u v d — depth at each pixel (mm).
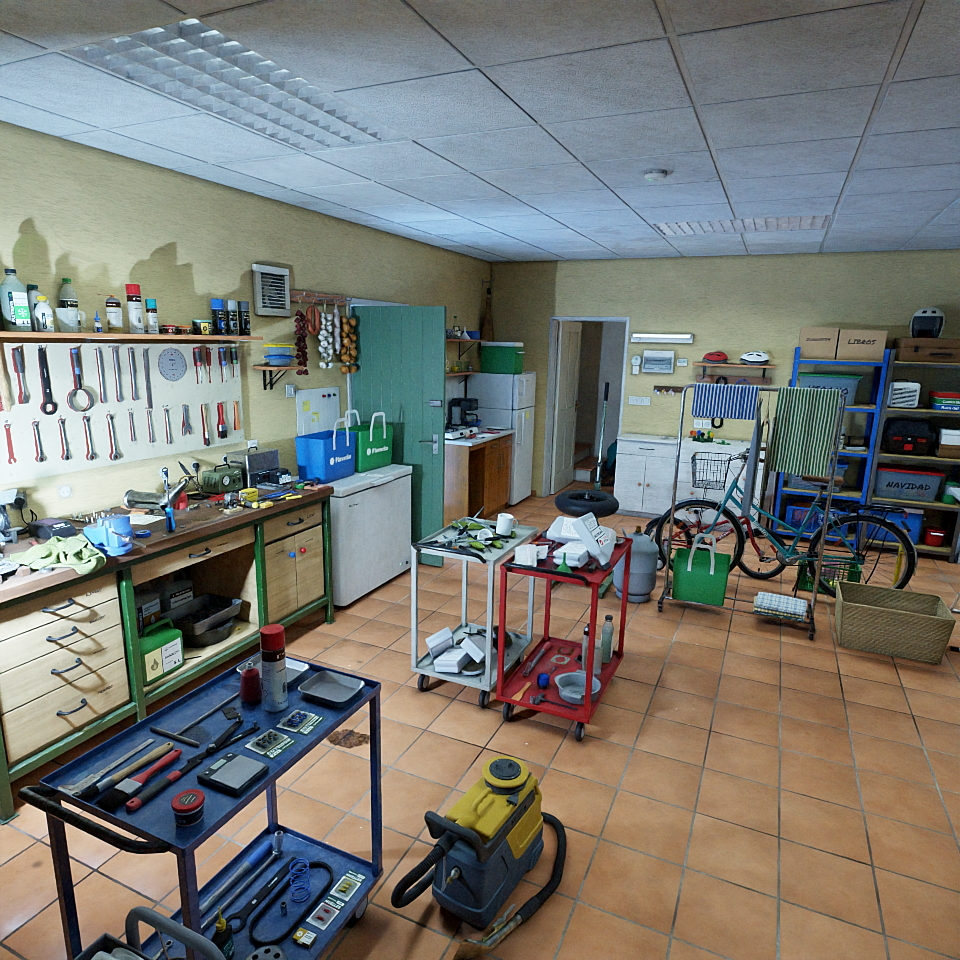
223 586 3719
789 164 3098
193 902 1332
